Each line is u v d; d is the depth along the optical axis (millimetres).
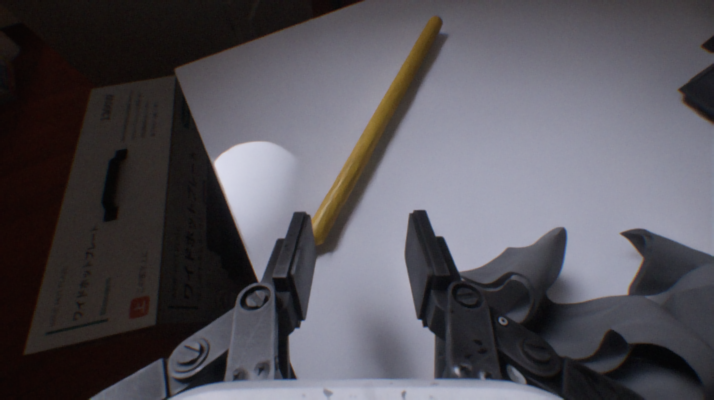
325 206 177
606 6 285
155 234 490
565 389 66
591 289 168
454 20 279
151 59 779
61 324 430
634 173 202
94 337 421
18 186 1003
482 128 221
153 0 621
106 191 510
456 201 194
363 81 244
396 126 223
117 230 494
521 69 248
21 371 757
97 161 557
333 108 232
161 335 631
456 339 70
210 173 734
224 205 782
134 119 602
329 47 264
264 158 211
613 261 175
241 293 83
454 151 212
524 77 244
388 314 164
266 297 85
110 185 516
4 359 769
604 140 214
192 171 640
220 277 669
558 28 271
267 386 57
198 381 71
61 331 425
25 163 1045
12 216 953
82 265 468
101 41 738
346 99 236
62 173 1024
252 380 63
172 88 640
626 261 175
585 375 69
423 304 96
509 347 73
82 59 804
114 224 499
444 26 275
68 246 483
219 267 675
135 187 531
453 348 68
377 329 160
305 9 1196
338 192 181
